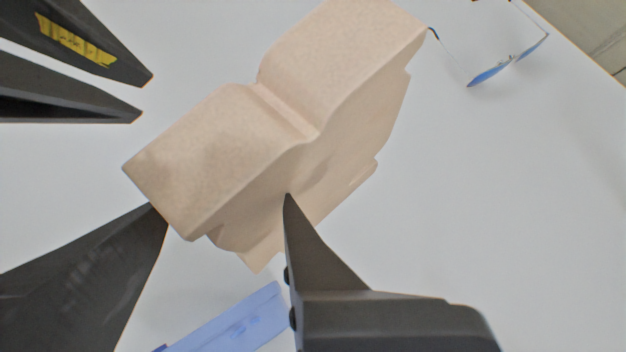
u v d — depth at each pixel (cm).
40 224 37.7
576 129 45.8
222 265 37.7
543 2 60.0
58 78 9.4
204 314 36.1
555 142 45.0
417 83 46.3
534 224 41.4
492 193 42.3
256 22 47.5
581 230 41.6
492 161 43.6
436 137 44.1
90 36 10.3
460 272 39.1
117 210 38.7
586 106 47.0
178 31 46.3
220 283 37.1
